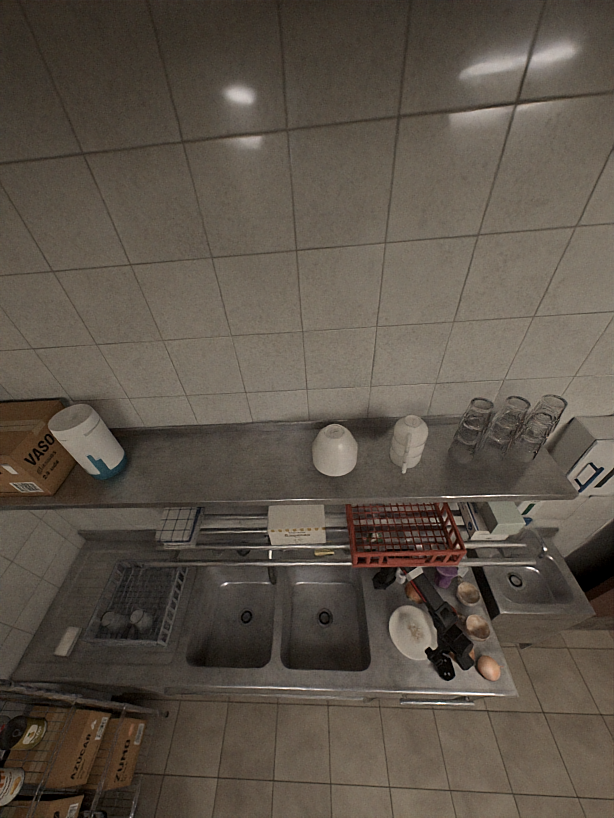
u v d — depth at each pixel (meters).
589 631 1.966
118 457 0.994
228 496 0.907
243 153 0.591
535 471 0.880
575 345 0.847
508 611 1.357
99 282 0.768
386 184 0.617
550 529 1.519
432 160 0.589
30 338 0.884
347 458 0.887
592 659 1.866
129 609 1.486
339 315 0.808
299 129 0.566
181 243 0.702
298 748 1.699
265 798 1.580
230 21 0.482
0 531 1.307
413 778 1.586
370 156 0.588
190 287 0.770
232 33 0.490
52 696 1.085
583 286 0.740
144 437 1.126
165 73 0.523
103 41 0.500
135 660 1.334
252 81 0.526
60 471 0.990
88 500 0.939
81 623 1.459
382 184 0.617
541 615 1.359
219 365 0.928
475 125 0.554
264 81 0.525
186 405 1.044
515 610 1.358
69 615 1.489
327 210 0.650
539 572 1.578
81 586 1.583
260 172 0.610
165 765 1.694
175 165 0.606
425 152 0.582
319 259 0.716
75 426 0.851
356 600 1.649
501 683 1.177
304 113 0.550
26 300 0.806
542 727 1.679
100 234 0.694
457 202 0.633
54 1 0.474
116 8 0.477
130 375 0.964
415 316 0.804
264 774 1.640
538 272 0.721
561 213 0.641
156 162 0.604
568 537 1.602
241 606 1.676
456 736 1.681
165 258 0.725
